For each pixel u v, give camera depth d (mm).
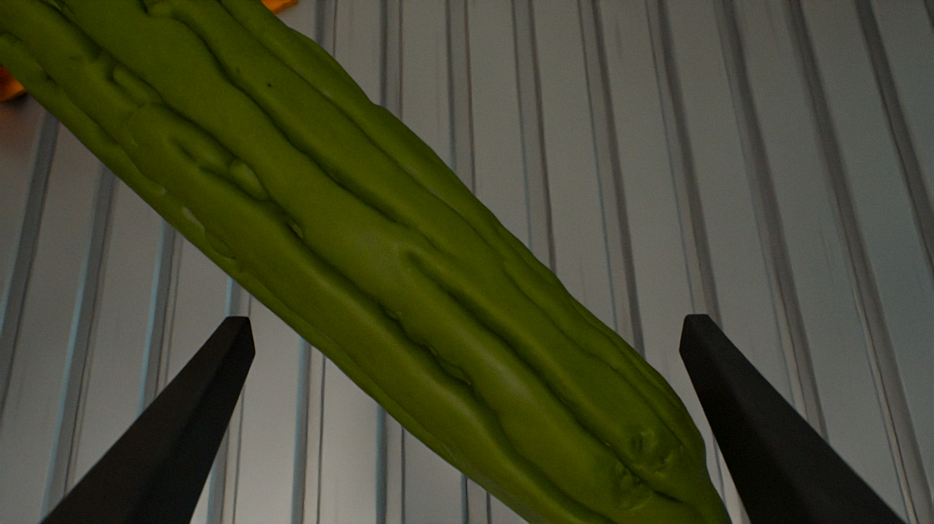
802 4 334
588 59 342
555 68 327
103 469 79
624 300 299
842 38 326
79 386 294
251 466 270
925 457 261
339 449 271
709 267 291
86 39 100
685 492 95
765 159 307
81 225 309
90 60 99
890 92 321
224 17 100
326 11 359
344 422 274
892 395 275
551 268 299
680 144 322
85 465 273
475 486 275
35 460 274
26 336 292
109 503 74
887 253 289
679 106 321
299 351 285
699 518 96
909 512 265
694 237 307
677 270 290
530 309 93
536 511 95
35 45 101
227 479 280
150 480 78
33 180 321
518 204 303
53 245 306
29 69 107
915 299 281
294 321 102
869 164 303
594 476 91
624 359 97
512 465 94
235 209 95
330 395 278
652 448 93
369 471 267
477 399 95
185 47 96
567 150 312
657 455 94
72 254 304
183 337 289
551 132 315
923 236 303
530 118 332
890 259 288
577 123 316
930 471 259
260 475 269
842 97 315
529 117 332
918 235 291
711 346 104
